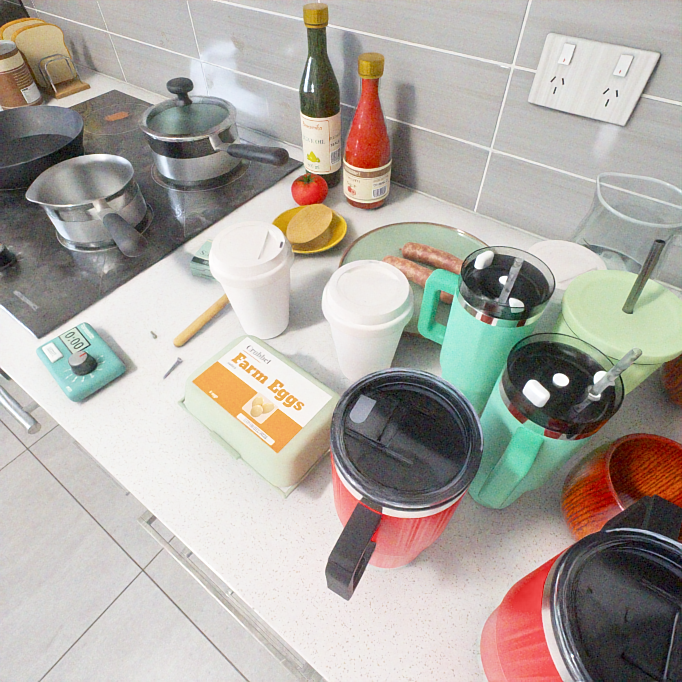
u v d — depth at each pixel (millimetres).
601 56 471
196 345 536
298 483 391
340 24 635
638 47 456
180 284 605
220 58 818
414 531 257
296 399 403
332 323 413
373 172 651
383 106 677
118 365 495
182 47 860
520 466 267
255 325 512
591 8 459
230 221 696
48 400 489
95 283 602
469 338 356
